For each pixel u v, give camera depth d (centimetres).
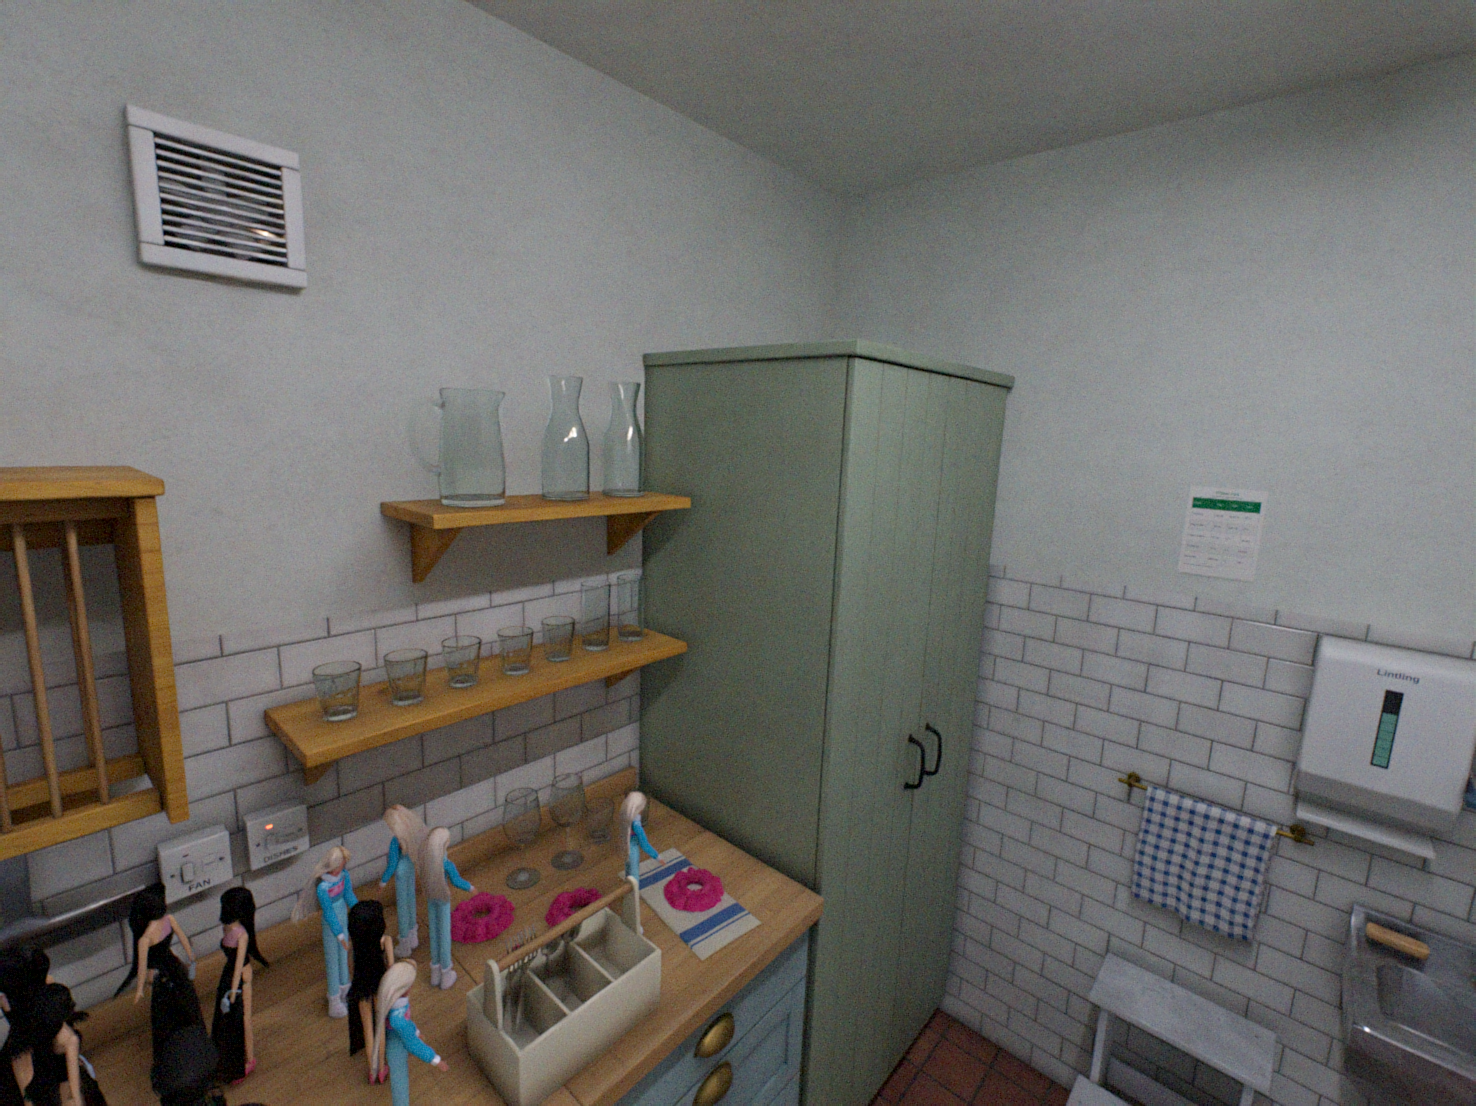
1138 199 160.5
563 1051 96.1
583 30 127.8
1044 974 194.5
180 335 97.4
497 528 139.4
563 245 141.8
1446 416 130.4
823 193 205.7
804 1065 150.5
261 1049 100.7
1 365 84.9
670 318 166.7
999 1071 198.1
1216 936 164.8
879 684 149.3
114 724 97.9
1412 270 131.5
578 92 139.5
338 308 112.1
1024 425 183.1
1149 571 166.6
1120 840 177.2
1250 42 123.3
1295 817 152.2
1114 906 179.9
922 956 193.3
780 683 143.8
